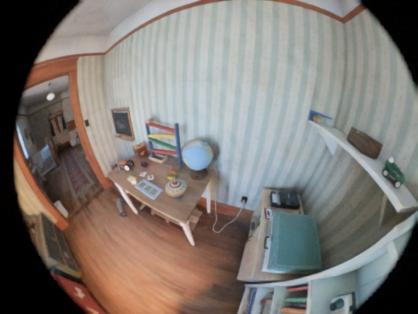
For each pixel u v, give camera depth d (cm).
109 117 139.7
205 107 90.7
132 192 77.7
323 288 12.2
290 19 37.4
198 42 65.0
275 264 35.9
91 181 153.3
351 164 41.8
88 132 107.5
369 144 20.1
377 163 18.1
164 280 65.9
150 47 73.5
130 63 86.3
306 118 69.9
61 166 156.1
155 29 62.4
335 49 35.9
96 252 60.2
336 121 59.9
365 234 18.0
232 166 109.9
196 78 80.8
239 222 137.4
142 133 128.8
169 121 107.7
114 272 52.3
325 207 57.1
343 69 40.7
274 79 65.5
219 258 95.9
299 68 55.4
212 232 123.8
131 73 92.5
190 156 84.6
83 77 70.8
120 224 107.0
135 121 123.5
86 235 70.0
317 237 43.4
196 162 85.5
